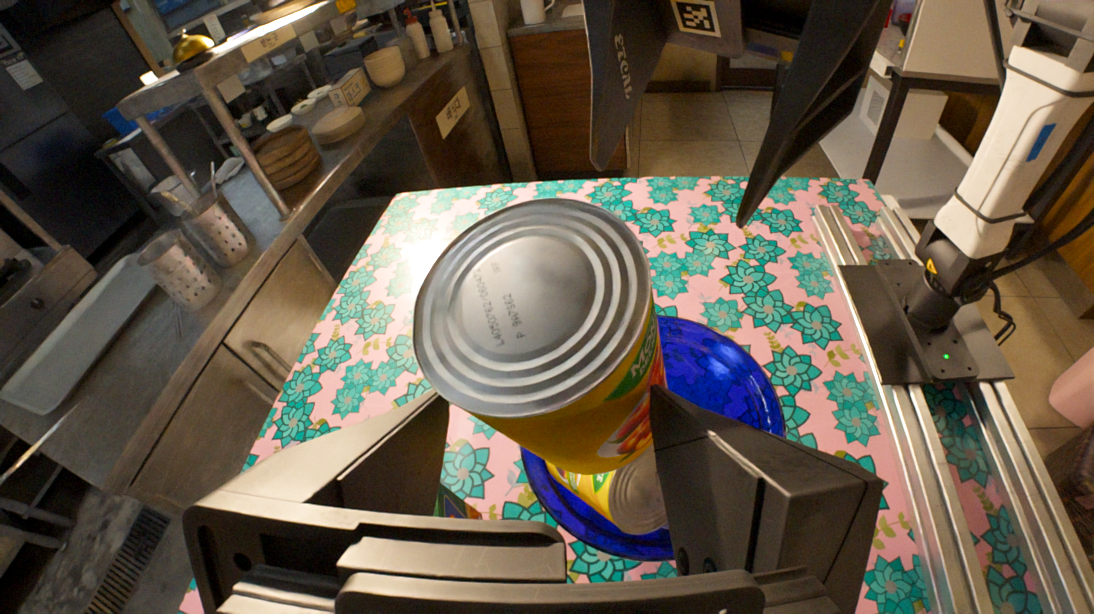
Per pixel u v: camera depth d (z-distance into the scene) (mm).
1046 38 208
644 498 278
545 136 1996
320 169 944
